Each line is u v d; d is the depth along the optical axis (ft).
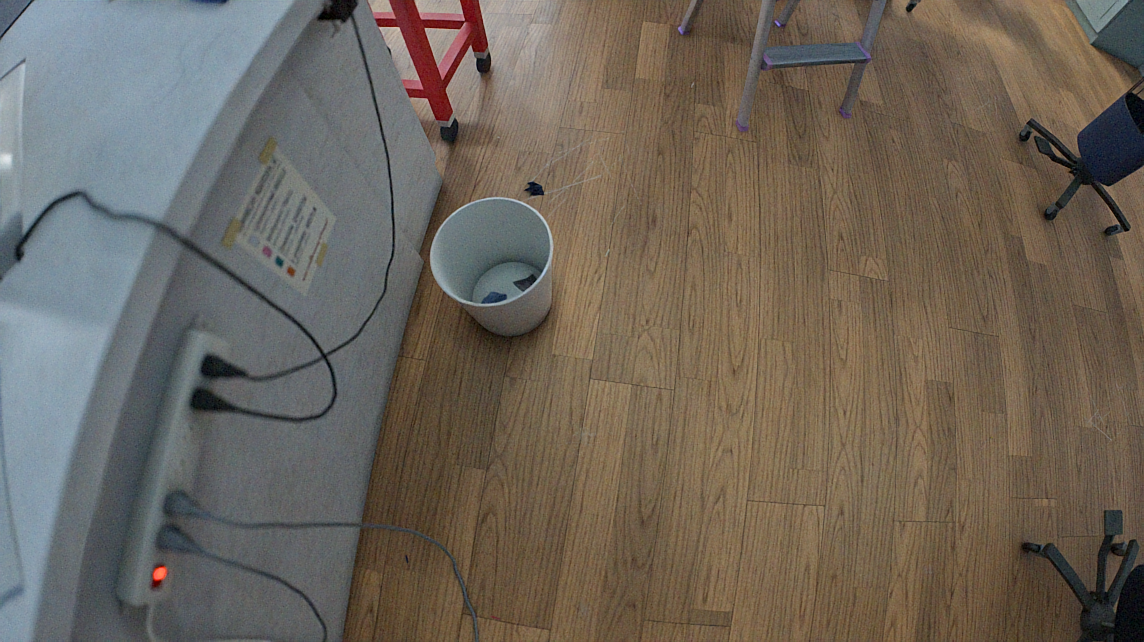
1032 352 3.469
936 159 4.149
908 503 3.093
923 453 3.213
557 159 4.050
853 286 3.667
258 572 1.395
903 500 3.102
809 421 3.315
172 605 1.388
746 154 4.086
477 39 3.981
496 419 3.334
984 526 3.002
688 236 3.801
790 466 3.212
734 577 2.969
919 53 4.720
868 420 3.308
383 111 2.746
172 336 1.398
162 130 1.232
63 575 0.843
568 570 3.000
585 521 3.108
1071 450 3.165
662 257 3.739
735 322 3.565
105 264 1.069
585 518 3.115
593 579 2.979
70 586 0.859
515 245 3.460
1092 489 3.040
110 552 1.137
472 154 4.079
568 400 3.379
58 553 0.836
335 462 2.685
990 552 2.931
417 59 3.155
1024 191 4.065
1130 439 3.167
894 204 3.944
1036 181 4.121
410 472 3.206
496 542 3.058
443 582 2.961
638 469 3.222
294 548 2.257
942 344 3.500
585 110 4.242
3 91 1.411
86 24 1.524
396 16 2.765
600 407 3.363
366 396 3.037
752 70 3.636
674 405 3.365
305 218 2.110
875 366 3.445
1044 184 4.113
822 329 3.546
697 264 3.720
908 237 3.831
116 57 1.400
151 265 1.112
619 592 2.949
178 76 1.321
